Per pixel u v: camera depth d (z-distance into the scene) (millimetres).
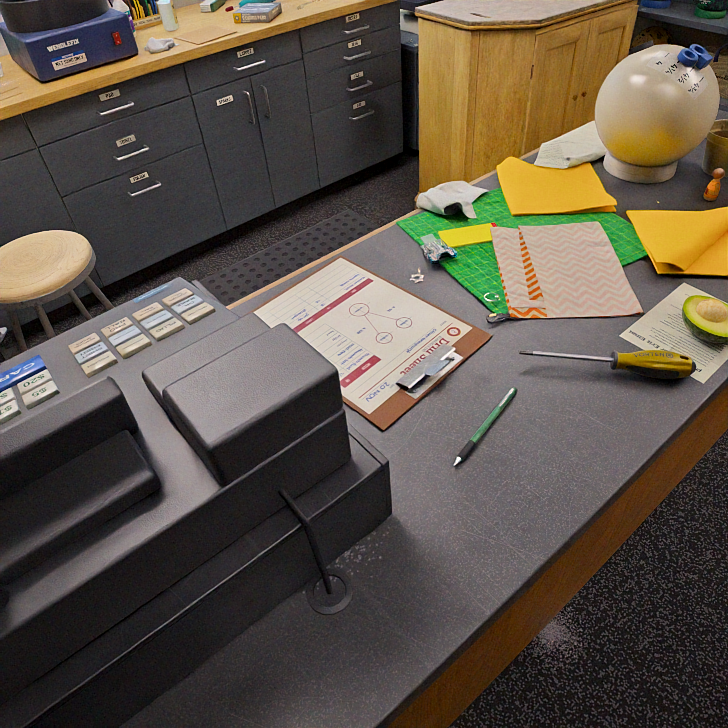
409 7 2846
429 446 685
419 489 644
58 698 414
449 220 1030
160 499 446
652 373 718
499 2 2225
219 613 495
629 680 1318
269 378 459
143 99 2126
